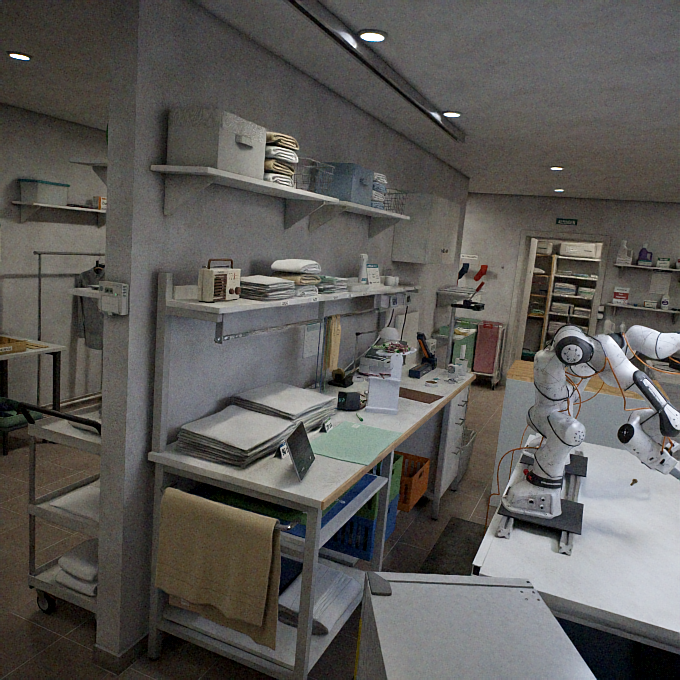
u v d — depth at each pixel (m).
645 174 5.282
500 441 4.214
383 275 4.541
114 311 2.125
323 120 3.280
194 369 2.543
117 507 2.276
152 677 2.376
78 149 5.322
